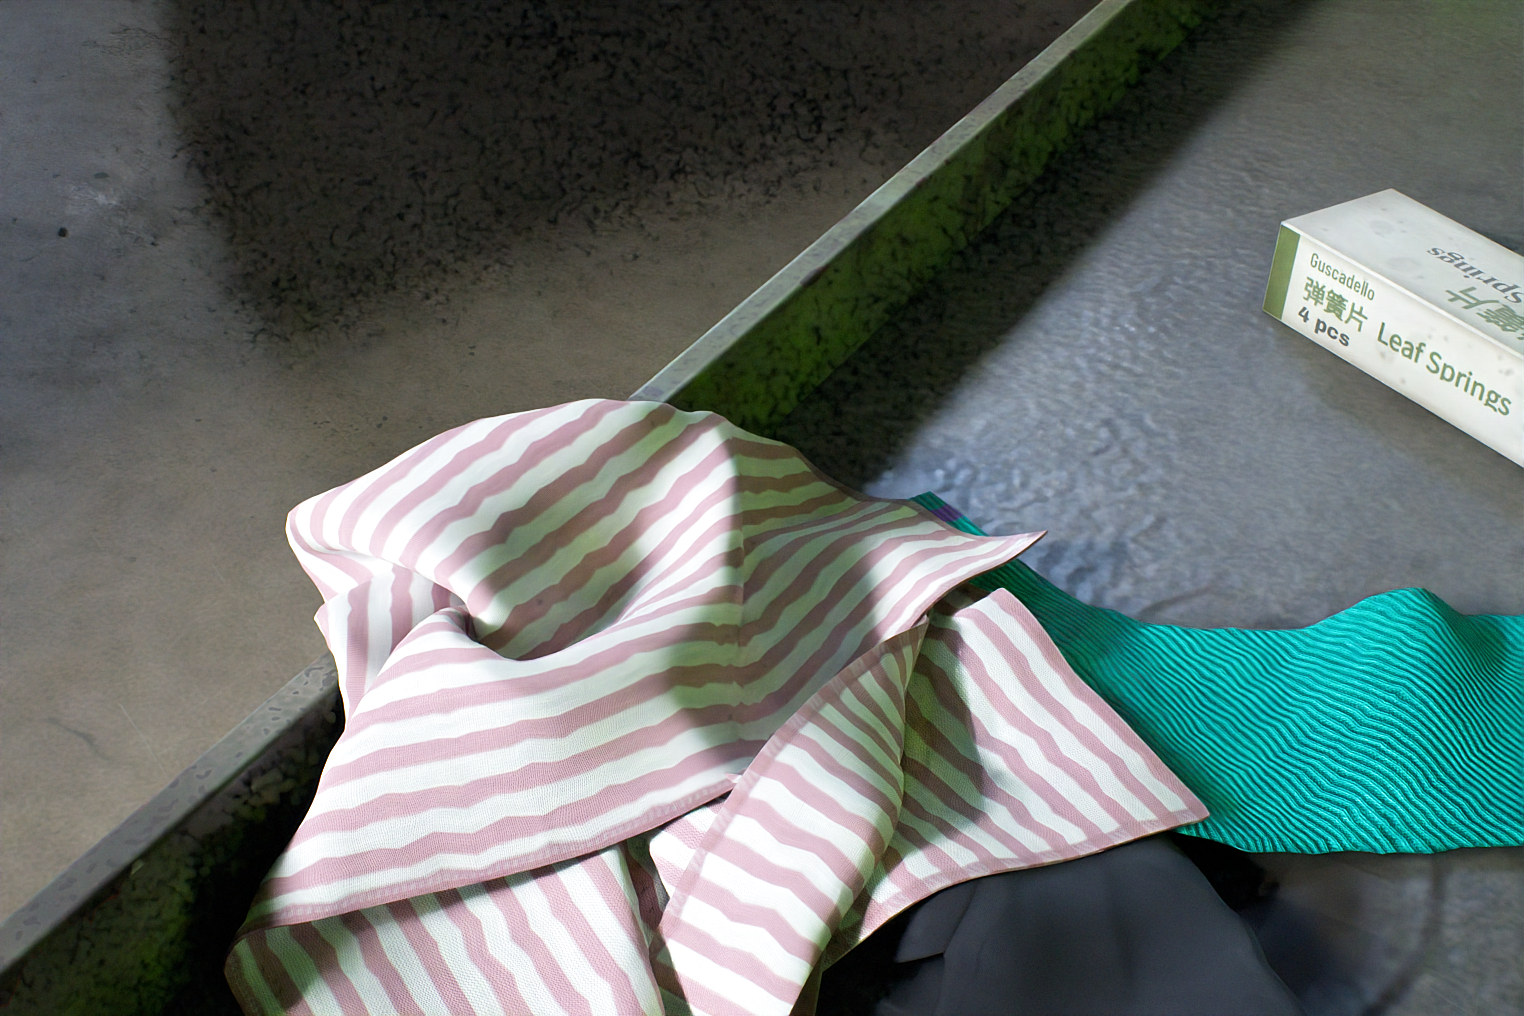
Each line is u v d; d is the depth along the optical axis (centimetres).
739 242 122.4
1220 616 51.2
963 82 143.3
